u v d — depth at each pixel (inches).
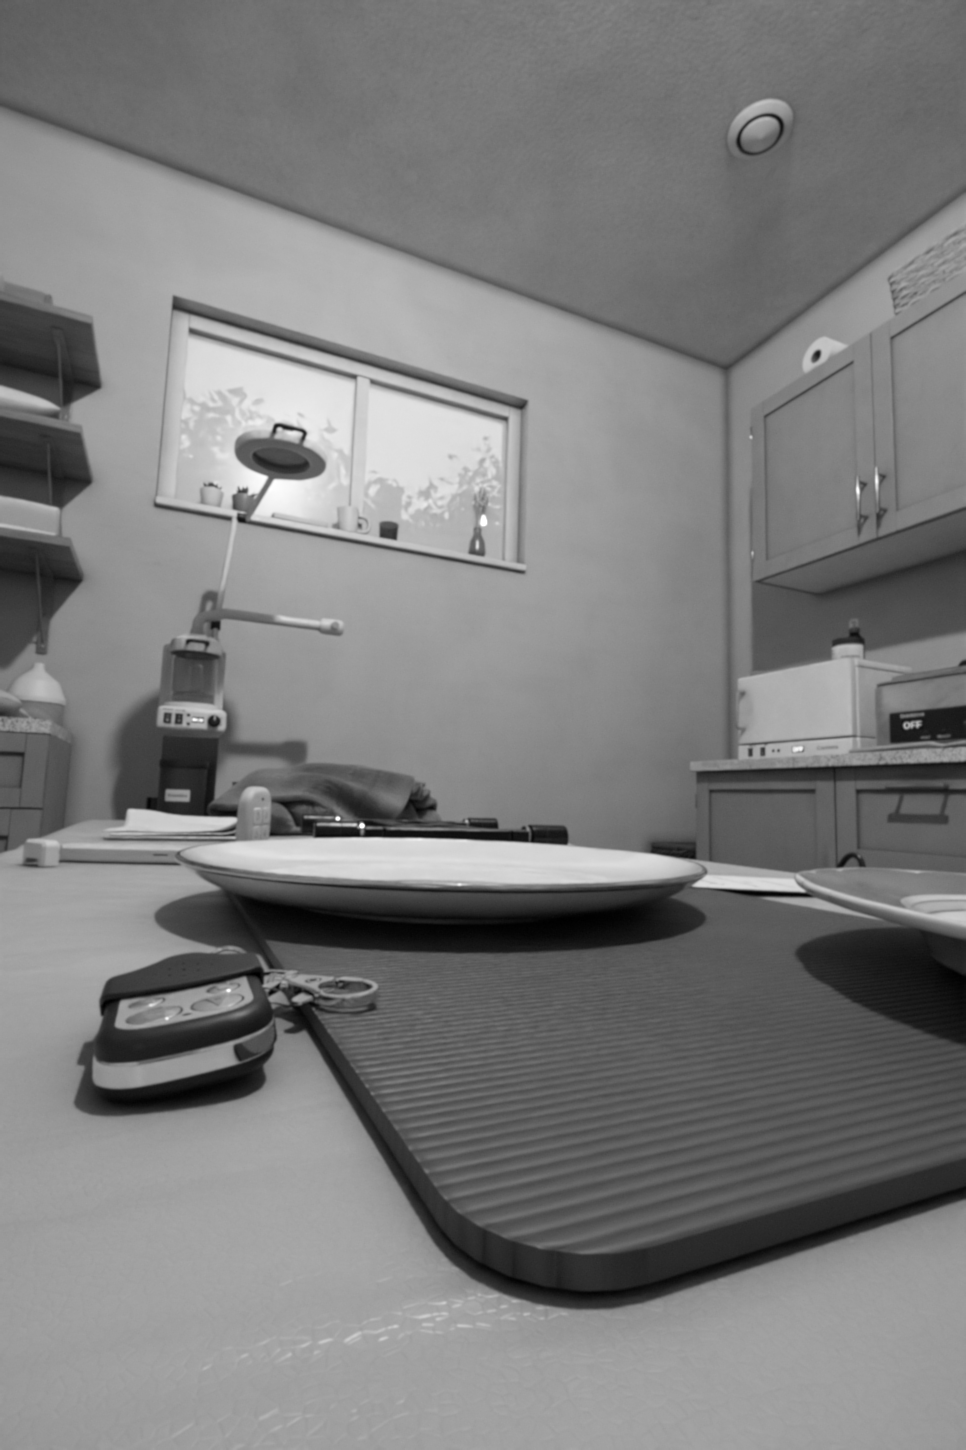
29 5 65.77
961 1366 2.86
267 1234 3.58
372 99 73.59
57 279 76.41
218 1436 2.45
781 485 89.62
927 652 82.39
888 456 75.89
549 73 70.40
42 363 73.01
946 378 70.99
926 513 71.55
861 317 93.94
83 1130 4.60
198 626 66.68
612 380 106.87
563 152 78.89
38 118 76.86
